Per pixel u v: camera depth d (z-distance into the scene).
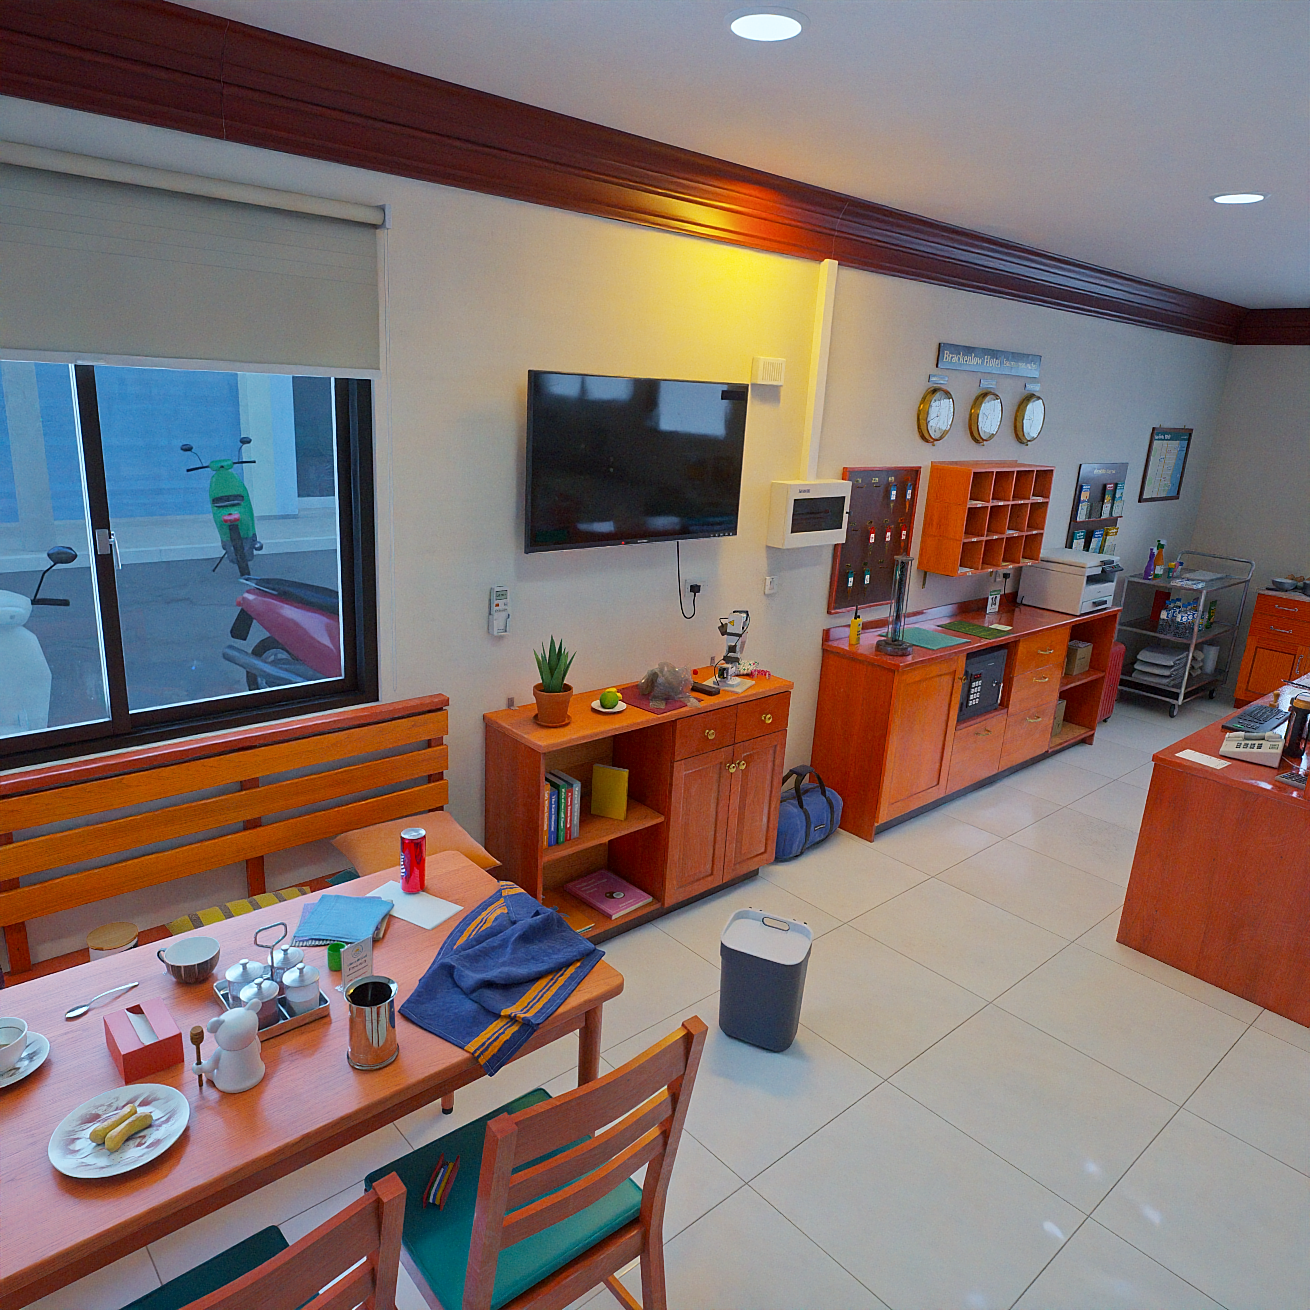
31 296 2.045
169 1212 1.373
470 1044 1.715
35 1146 1.448
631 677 3.545
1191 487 6.802
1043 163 2.948
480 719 3.130
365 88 2.374
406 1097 1.617
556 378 2.907
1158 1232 2.312
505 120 2.632
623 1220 1.733
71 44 1.987
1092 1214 2.353
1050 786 5.000
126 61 2.052
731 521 3.580
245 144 2.261
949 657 4.244
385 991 1.687
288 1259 1.129
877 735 4.137
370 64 2.329
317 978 1.756
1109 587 5.287
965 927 3.607
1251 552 6.773
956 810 4.639
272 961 1.753
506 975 1.876
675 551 3.538
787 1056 2.850
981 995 3.198
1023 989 3.244
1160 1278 2.190
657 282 3.179
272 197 2.278
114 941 2.265
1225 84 2.162
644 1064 1.496
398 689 2.898
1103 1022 3.094
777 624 4.045
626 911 3.387
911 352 4.209
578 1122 1.427
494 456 2.924
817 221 3.584
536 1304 1.598
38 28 1.943
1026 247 4.465
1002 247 4.377
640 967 3.244
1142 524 6.379
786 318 3.631
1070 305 5.004
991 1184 2.425
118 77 2.057
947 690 4.344
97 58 2.018
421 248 2.611
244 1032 1.562
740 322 3.476
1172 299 5.748
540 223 2.835
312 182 2.384
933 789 4.468
